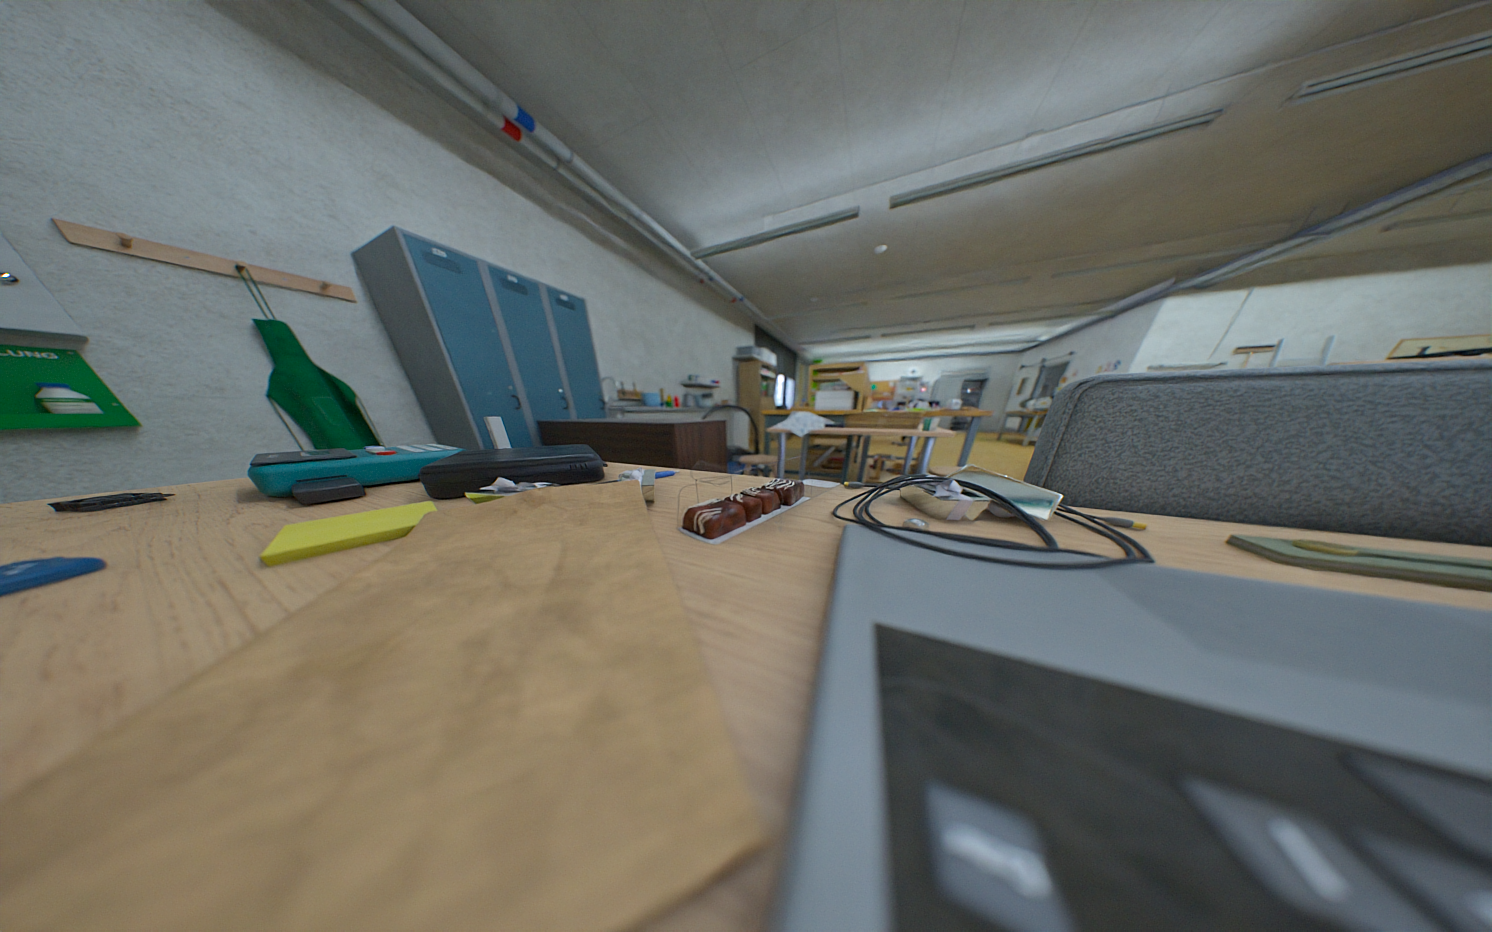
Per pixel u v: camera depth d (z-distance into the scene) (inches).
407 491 12.77
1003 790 2.28
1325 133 69.39
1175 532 8.13
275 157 46.17
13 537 8.21
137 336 39.72
